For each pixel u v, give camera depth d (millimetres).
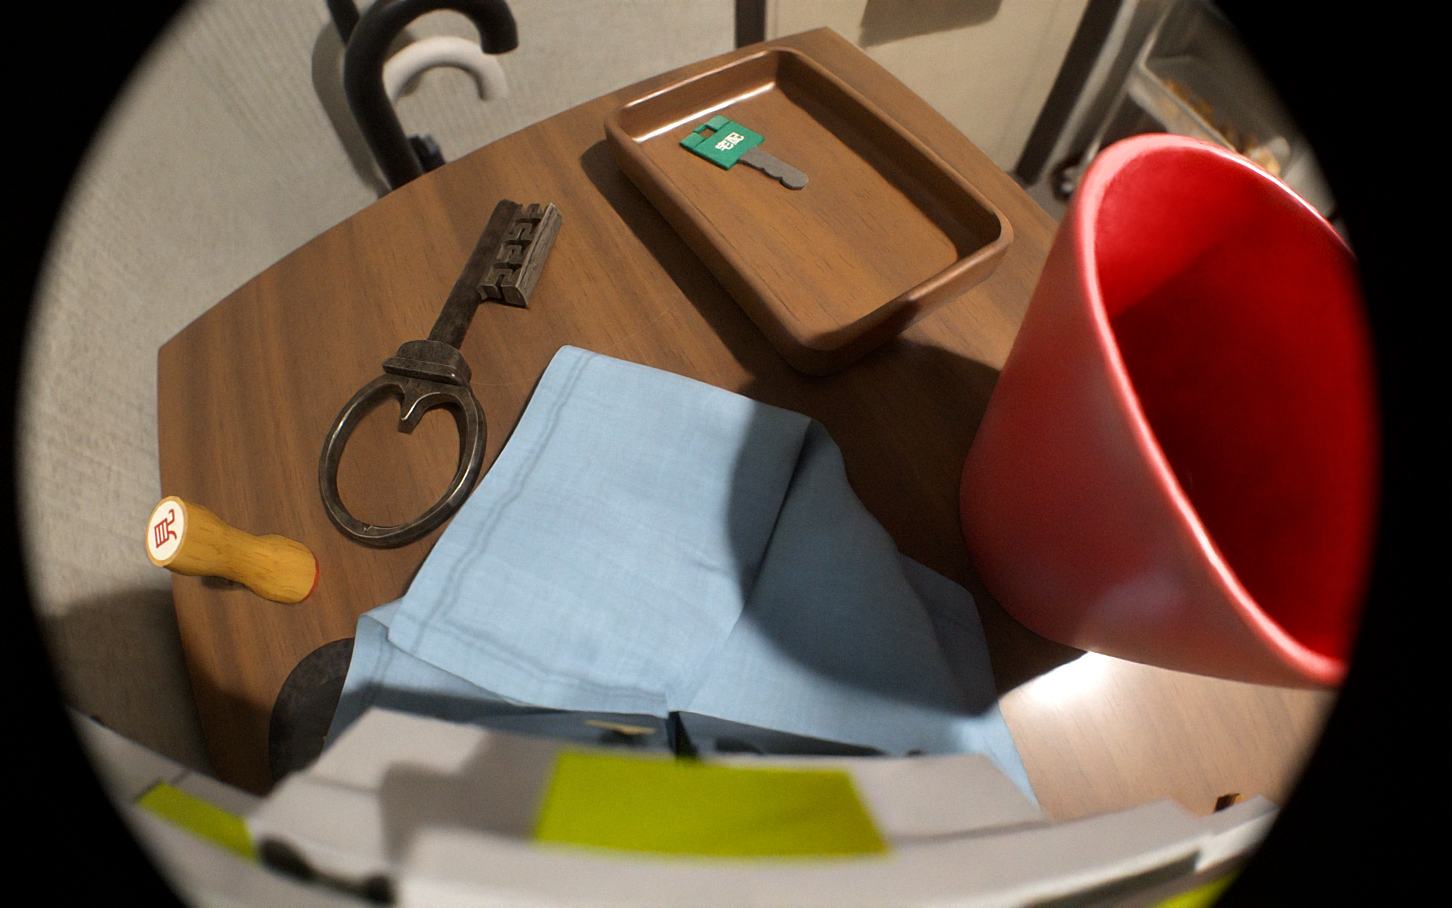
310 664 134
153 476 184
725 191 197
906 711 116
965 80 922
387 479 170
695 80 200
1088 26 857
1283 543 100
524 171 214
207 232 297
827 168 200
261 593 141
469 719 126
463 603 120
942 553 154
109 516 149
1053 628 121
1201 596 59
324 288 200
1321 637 67
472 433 162
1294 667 51
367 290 198
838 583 133
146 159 232
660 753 71
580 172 212
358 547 162
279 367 189
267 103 396
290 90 400
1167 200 96
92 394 158
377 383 170
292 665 150
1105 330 69
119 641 131
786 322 157
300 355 190
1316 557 87
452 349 169
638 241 197
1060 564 96
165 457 179
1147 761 127
